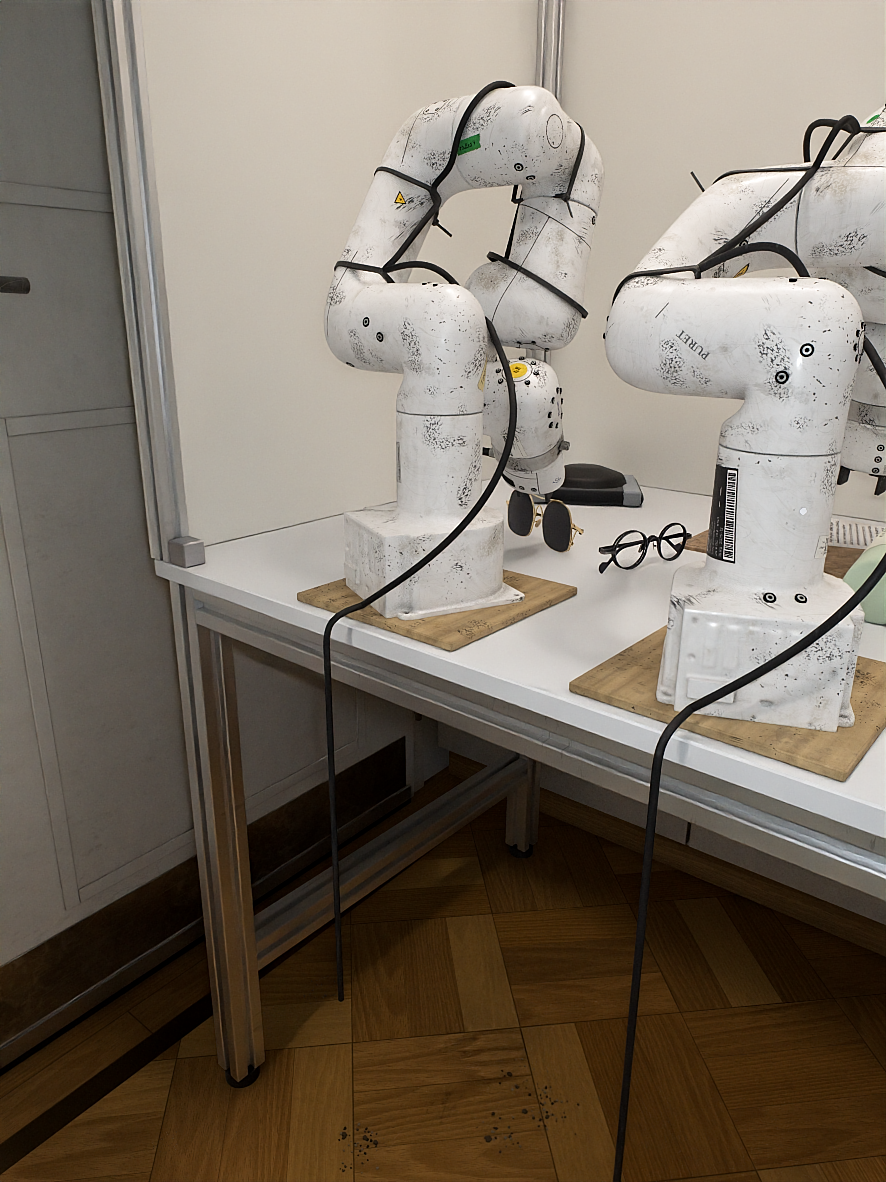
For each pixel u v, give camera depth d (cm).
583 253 82.9
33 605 108.7
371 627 75.3
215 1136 110.2
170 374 88.7
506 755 160.0
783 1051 123.4
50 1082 117.7
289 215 99.4
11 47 94.1
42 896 118.3
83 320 106.6
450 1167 106.5
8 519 103.9
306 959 140.1
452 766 194.7
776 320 53.1
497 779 151.9
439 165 79.8
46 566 109.2
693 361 56.6
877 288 77.1
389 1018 128.6
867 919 141.9
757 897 153.8
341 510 115.8
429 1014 129.4
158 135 85.4
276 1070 119.8
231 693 100.4
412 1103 115.0
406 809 182.1
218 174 91.4
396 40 106.2
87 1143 109.1
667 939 145.2
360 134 104.9
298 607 80.1
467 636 71.2
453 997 132.6
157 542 93.8
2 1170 105.7
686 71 116.6
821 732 55.4
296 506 109.5
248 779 145.1
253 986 113.8
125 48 78.3
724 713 57.2
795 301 52.8
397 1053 122.6
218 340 95.6
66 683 114.7
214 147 90.4
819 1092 117.0
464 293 72.0
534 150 74.5
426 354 71.8
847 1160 107.7
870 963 140.2
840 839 51.7
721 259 57.3
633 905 153.4
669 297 57.3
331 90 100.3
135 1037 125.0
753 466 55.8
